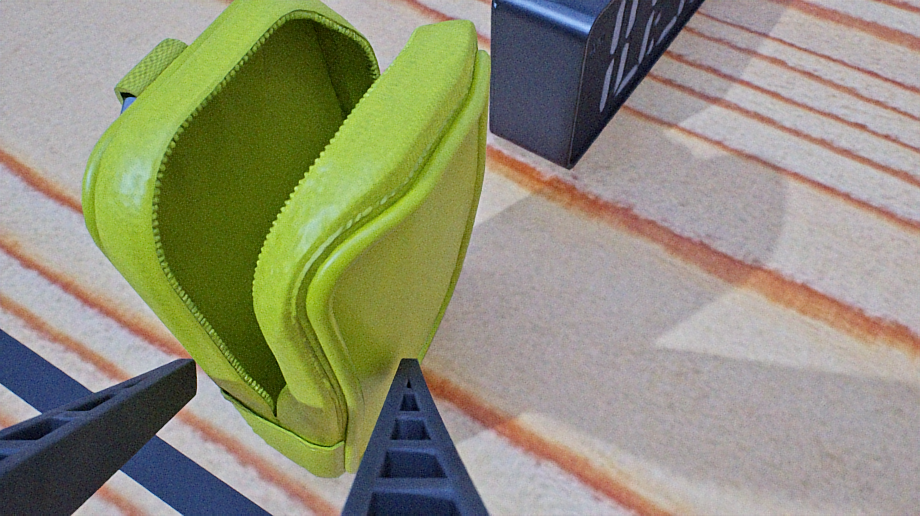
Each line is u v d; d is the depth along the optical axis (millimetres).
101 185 118
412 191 117
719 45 322
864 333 238
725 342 237
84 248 261
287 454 187
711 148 286
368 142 113
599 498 208
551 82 243
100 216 119
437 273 170
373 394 162
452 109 126
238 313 172
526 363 233
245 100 153
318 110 178
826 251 257
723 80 309
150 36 330
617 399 226
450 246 173
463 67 128
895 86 306
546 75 242
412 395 137
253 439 219
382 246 119
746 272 252
